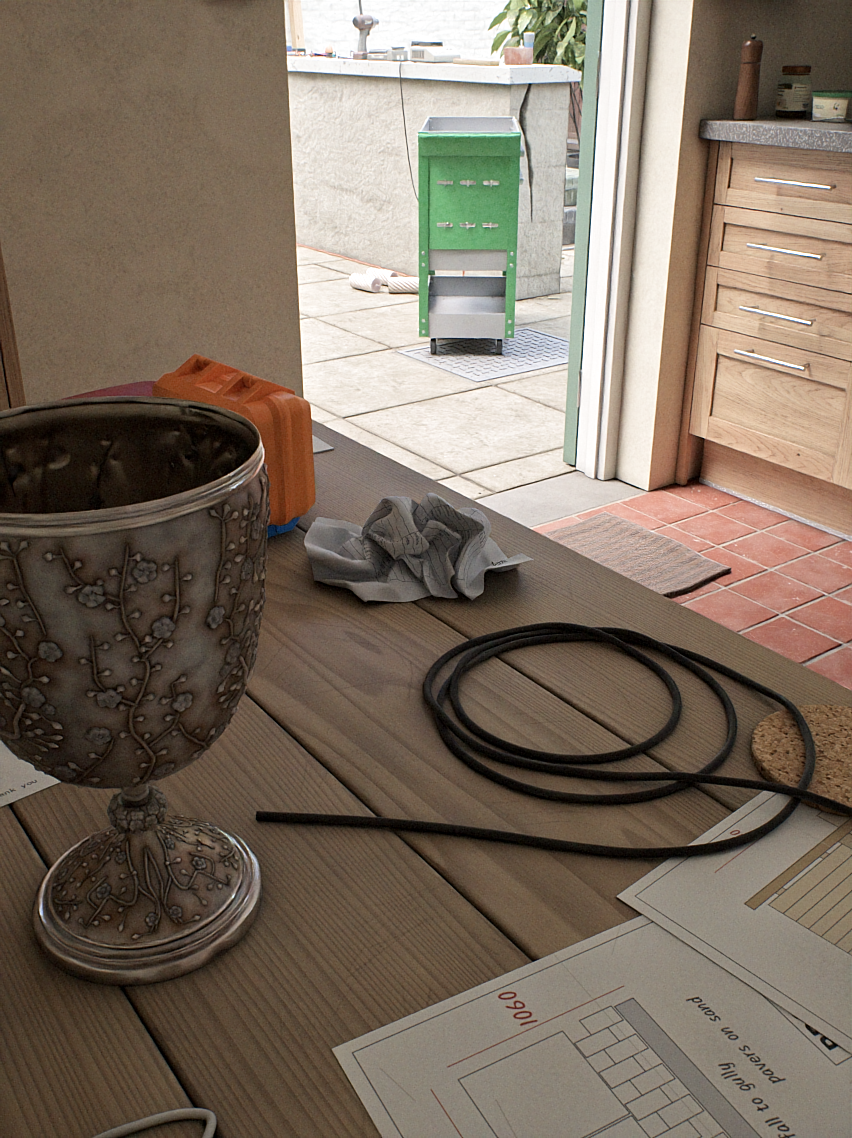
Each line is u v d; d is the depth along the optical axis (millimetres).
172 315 2027
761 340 2674
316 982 474
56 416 475
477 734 636
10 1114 417
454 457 3211
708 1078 430
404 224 5453
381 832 562
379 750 625
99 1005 463
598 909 513
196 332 2066
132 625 389
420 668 705
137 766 431
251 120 1982
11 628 385
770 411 2716
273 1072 434
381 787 595
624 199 2725
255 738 636
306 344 4346
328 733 640
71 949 476
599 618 763
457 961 485
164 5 1828
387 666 707
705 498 2932
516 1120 414
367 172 5594
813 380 2594
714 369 2814
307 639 738
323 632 746
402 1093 424
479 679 693
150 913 480
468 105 4851
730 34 2572
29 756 433
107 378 1998
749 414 2770
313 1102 422
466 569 793
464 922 506
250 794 590
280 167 2046
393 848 551
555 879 531
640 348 2866
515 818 572
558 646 729
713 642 734
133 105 1856
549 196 4931
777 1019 456
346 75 5531
